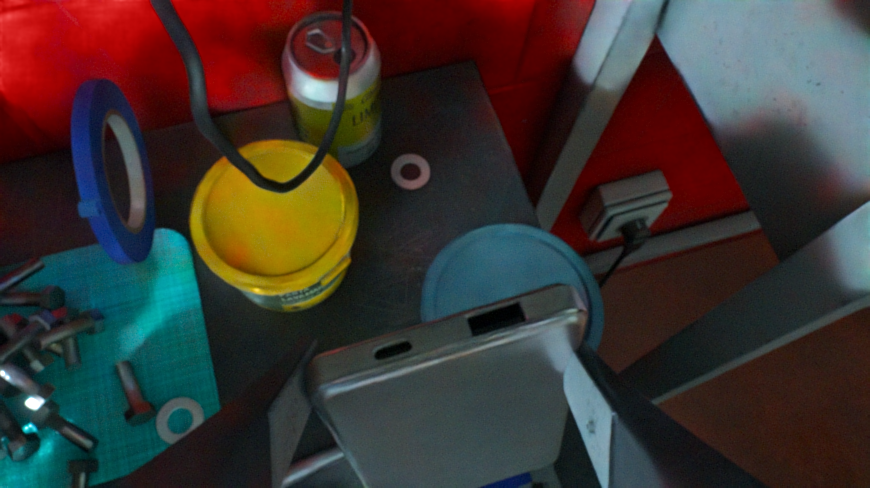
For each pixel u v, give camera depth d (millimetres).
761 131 456
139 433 445
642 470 109
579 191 940
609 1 536
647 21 536
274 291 410
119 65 469
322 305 487
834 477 1287
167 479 98
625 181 939
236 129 542
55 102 484
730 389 1346
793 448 1306
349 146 494
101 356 464
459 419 178
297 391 147
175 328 474
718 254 1462
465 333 149
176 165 527
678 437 112
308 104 448
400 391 154
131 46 457
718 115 497
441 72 572
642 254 1219
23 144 514
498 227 431
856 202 393
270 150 443
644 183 939
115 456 439
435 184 530
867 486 1283
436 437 183
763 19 428
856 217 350
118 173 522
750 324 462
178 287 486
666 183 941
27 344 437
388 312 487
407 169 534
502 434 196
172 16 214
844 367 1374
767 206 470
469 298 413
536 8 548
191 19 451
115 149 530
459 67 575
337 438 169
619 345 1372
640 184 938
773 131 445
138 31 447
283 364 150
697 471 100
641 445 112
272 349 473
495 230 430
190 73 237
